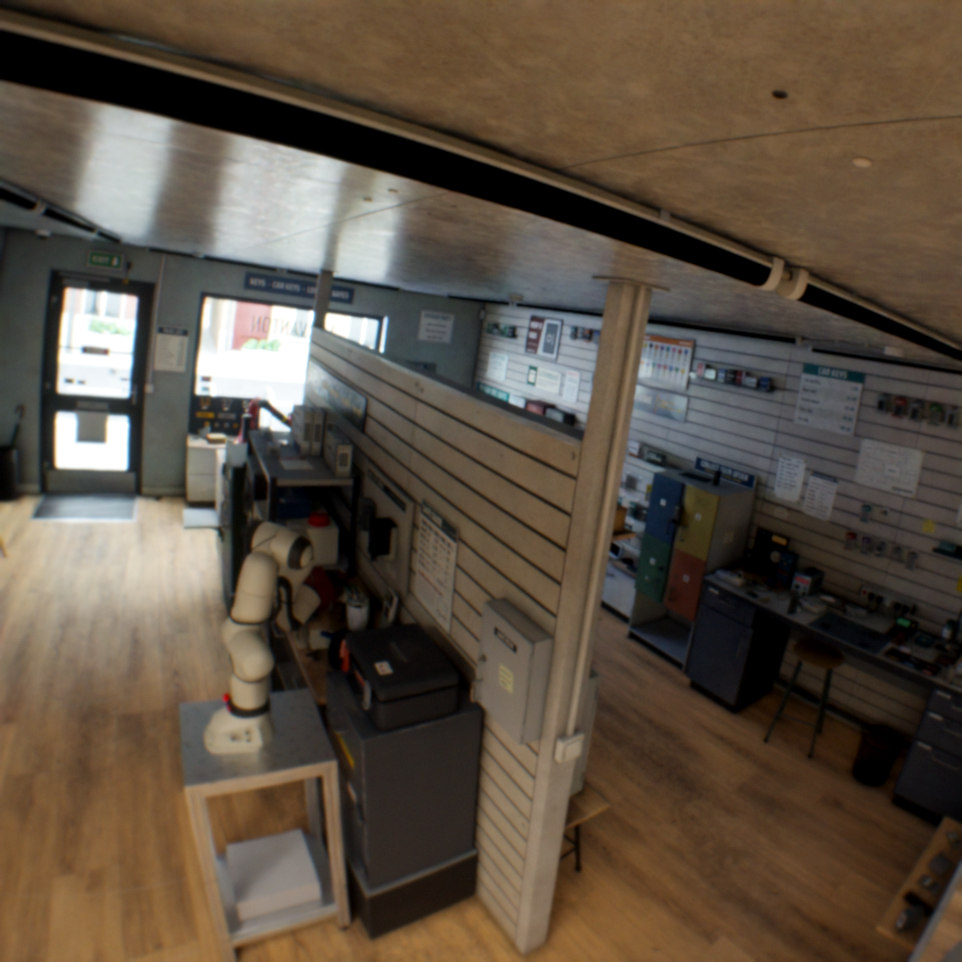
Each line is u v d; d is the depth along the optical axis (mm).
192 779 1097
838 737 3091
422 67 292
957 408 3046
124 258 4077
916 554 3088
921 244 509
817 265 735
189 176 678
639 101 311
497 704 1489
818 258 686
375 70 299
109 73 236
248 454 2950
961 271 582
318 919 1318
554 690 1432
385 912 1405
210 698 2330
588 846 2063
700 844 2152
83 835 1307
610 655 3834
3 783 1324
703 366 4370
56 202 1174
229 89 287
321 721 1511
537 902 1466
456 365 6793
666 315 2807
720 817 2346
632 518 4755
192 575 3422
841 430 3565
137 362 4286
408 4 222
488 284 2541
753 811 2403
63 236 3654
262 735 1320
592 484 1393
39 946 888
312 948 1272
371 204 782
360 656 1540
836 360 3644
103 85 237
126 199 991
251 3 218
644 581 4041
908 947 1203
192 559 3635
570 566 1424
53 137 475
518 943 1483
